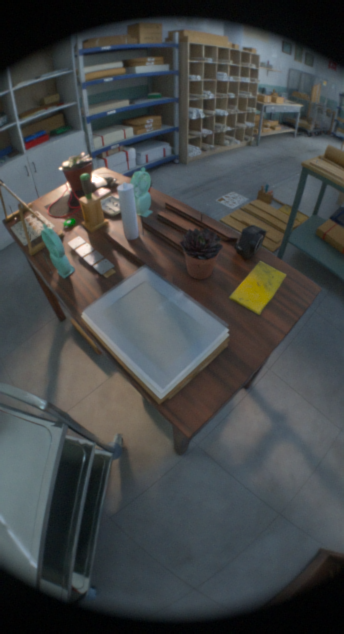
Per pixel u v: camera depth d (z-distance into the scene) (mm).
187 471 1218
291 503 1078
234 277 821
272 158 3336
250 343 692
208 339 679
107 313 727
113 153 2486
